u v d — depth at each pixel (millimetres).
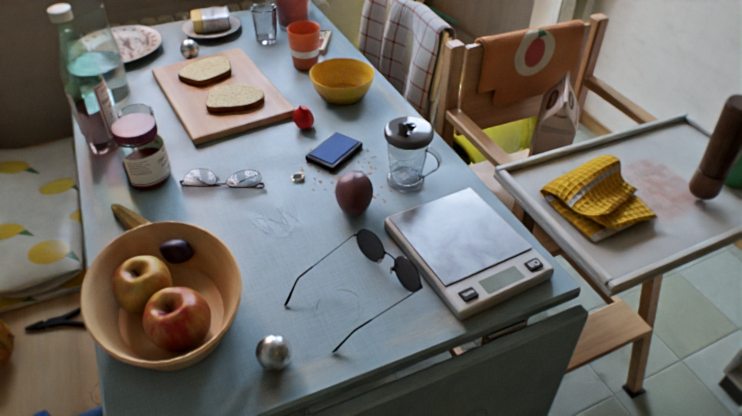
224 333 628
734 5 1655
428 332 703
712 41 1757
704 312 1657
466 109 1123
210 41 1299
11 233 1130
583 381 1481
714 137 802
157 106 1085
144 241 749
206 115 1034
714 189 841
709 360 1531
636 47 2045
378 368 664
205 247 746
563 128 1044
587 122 2378
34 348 1005
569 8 2152
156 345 638
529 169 936
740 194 898
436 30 1156
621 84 2162
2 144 1547
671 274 1771
